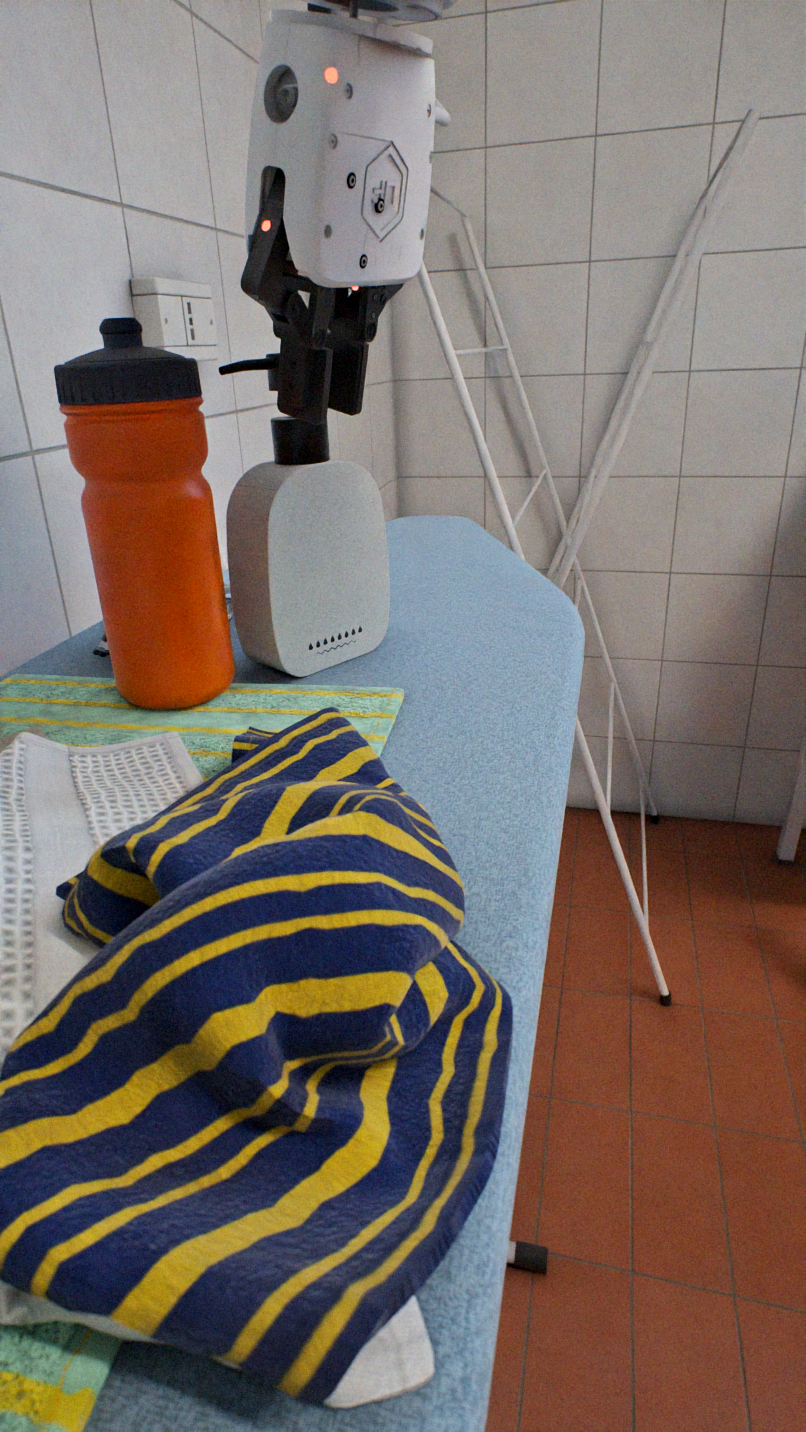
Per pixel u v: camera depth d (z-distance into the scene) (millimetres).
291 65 344
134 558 415
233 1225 171
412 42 353
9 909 266
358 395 465
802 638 1709
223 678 464
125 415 388
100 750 410
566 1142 1172
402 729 434
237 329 1001
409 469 1778
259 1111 194
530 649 537
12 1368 161
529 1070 241
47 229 662
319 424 469
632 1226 1056
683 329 1535
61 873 291
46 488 683
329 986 205
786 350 1505
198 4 863
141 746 413
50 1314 163
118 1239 160
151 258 809
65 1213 164
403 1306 154
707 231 938
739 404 1562
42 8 640
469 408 1087
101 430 389
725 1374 900
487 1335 173
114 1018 200
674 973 1474
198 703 459
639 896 1683
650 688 1839
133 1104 199
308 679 505
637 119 1422
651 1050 1317
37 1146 178
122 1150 187
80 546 733
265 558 466
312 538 483
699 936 1562
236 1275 155
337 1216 180
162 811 319
